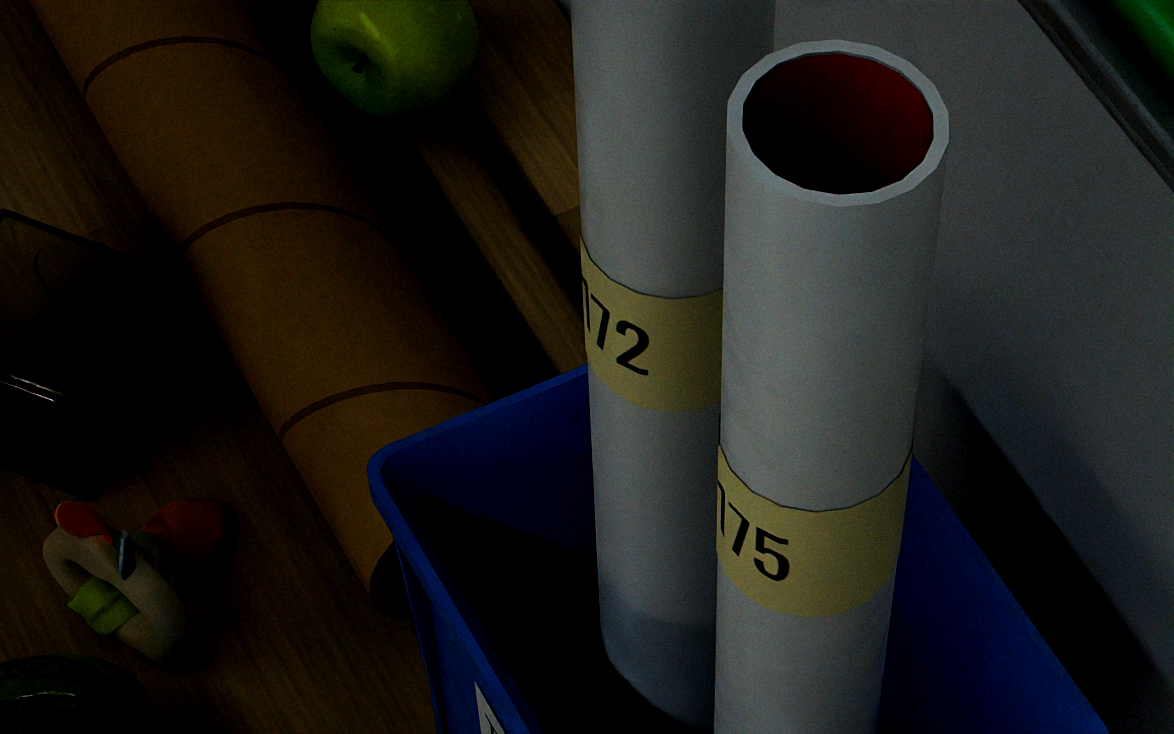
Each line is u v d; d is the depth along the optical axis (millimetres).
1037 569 1133
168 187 1178
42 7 1243
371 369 1115
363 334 1124
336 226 1158
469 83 1335
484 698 984
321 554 1168
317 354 1121
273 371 1131
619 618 990
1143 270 937
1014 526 1136
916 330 739
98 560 1065
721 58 742
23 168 1265
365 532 1093
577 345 1252
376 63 1254
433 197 1276
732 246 709
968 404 1125
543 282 1270
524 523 1040
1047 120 954
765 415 752
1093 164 937
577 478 1037
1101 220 950
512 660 1112
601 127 768
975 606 980
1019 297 1037
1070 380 1027
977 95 996
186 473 1182
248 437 1197
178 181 1174
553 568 1077
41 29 1315
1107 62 763
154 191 1186
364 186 1288
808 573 812
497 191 1298
